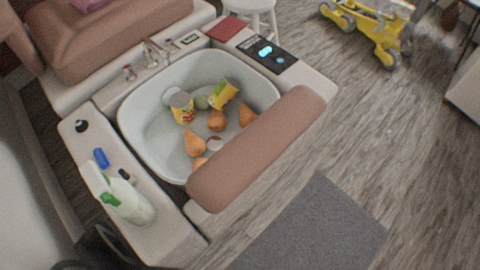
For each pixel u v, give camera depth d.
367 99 1.255
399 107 1.236
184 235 0.567
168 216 0.577
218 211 0.483
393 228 0.933
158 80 0.808
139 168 0.639
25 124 1.072
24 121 1.082
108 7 0.737
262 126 0.558
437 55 1.480
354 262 0.870
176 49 0.845
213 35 0.874
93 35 0.673
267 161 0.529
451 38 1.606
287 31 1.510
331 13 1.501
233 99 0.949
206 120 0.911
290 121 0.563
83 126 0.688
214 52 0.854
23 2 1.021
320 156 1.093
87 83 0.732
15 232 0.496
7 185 0.601
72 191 1.000
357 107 1.227
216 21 0.932
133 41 0.773
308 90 0.611
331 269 0.861
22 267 0.433
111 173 0.627
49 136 1.136
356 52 1.436
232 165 0.511
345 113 1.207
